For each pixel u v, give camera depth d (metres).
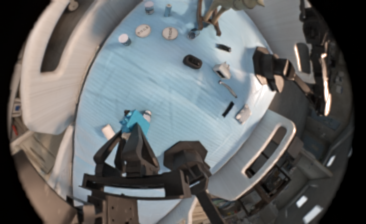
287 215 1.235
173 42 0.276
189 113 0.384
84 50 0.182
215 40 0.294
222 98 0.390
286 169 3.437
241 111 0.421
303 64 1.258
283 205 2.354
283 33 0.204
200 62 0.292
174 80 0.329
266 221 1.352
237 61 0.340
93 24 0.135
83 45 0.162
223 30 0.279
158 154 0.429
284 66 0.241
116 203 0.054
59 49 0.403
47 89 0.102
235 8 0.106
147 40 0.256
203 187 0.302
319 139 2.160
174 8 0.217
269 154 2.147
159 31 0.251
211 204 0.252
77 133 0.310
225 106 0.406
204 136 0.441
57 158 0.224
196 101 0.377
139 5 0.188
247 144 0.557
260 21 0.254
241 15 0.248
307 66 1.352
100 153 0.097
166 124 0.384
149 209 0.566
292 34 0.163
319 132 2.071
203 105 0.388
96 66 0.243
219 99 0.388
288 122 0.358
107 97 0.297
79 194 0.341
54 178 0.168
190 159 0.379
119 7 0.161
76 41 0.125
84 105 0.280
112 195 0.051
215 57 0.321
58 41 0.348
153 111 0.355
